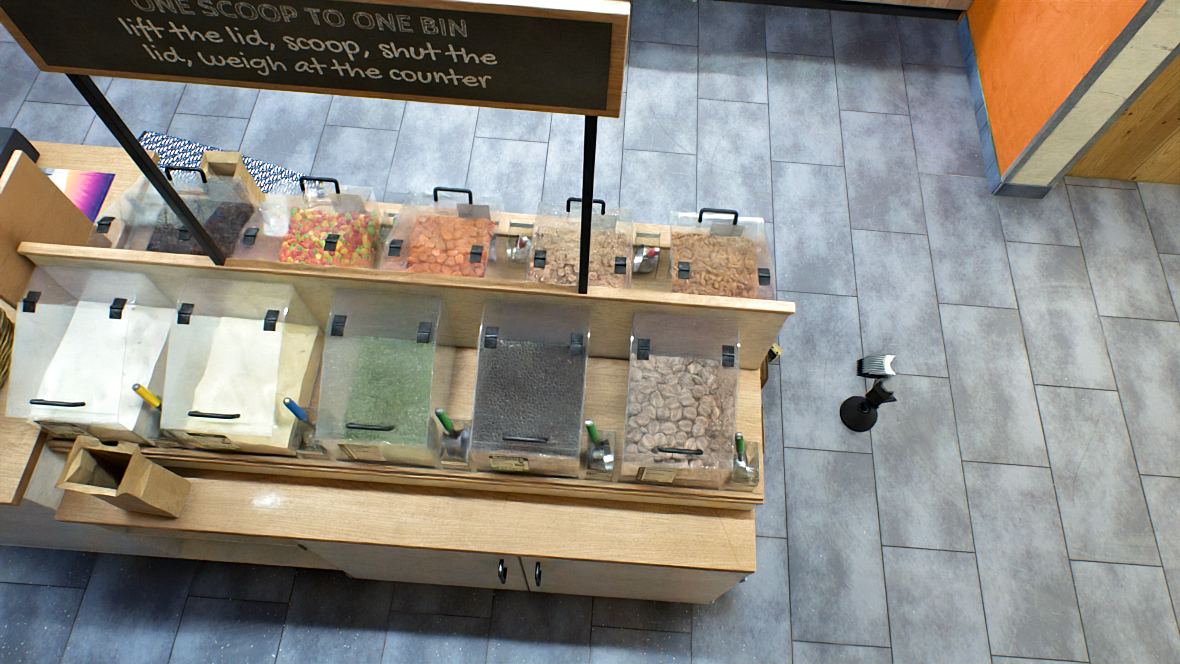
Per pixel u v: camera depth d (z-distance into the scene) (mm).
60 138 2989
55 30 982
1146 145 2936
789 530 2435
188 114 3069
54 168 1907
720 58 3332
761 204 2995
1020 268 2916
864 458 2552
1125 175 3098
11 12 960
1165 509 2520
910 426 2610
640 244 1926
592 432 1561
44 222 1590
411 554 1784
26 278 1552
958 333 2779
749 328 1614
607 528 1721
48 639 2203
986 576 2398
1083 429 2633
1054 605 2368
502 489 1728
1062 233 2997
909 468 2544
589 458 1637
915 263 2905
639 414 1623
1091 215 3042
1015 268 2915
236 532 1683
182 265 1518
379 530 1697
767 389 2648
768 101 3234
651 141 3111
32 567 2287
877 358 2644
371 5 914
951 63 3380
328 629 2247
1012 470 2556
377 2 910
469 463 1672
